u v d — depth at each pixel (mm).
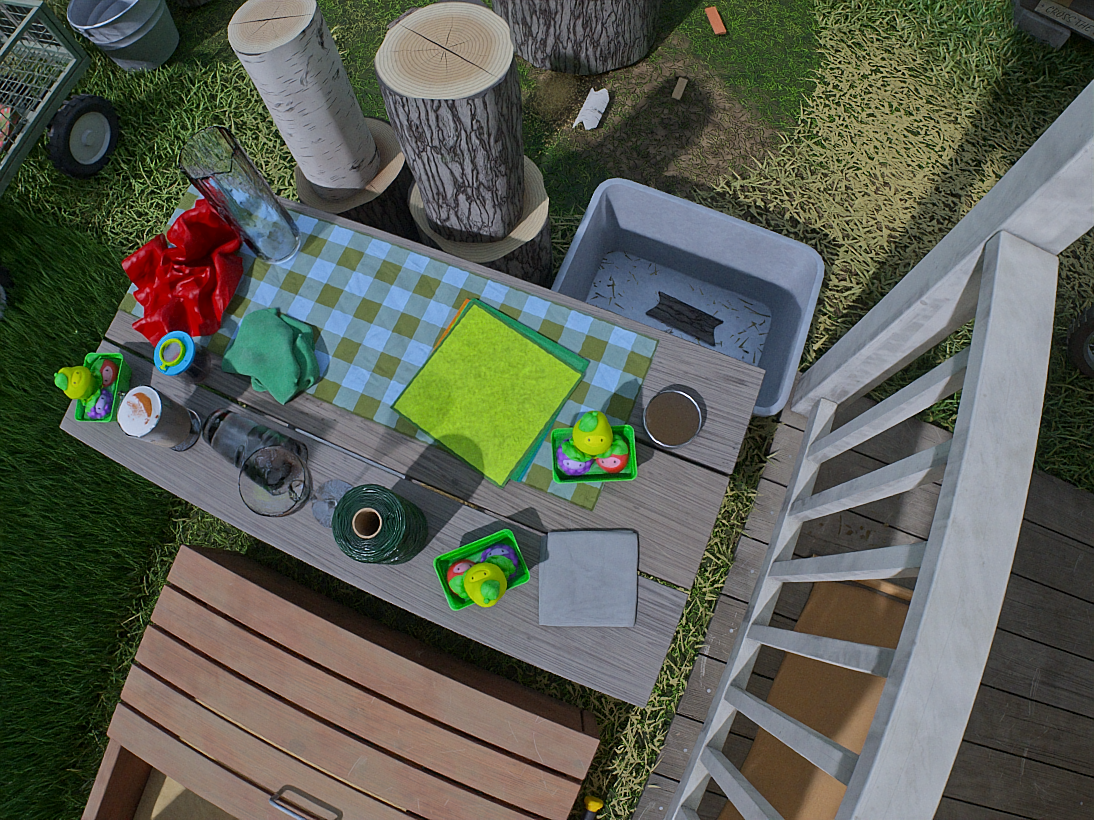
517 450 962
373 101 1862
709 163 1777
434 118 897
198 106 1888
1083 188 590
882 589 1409
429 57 880
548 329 1021
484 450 964
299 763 1128
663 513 942
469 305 1029
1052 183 609
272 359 977
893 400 975
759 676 1386
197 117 1811
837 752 690
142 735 1137
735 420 977
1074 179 587
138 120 1818
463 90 861
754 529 1476
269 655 1185
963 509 618
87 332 1568
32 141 1506
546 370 995
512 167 1062
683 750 1347
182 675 1173
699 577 1481
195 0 1958
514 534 938
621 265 1659
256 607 1210
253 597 1216
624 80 1862
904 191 1713
